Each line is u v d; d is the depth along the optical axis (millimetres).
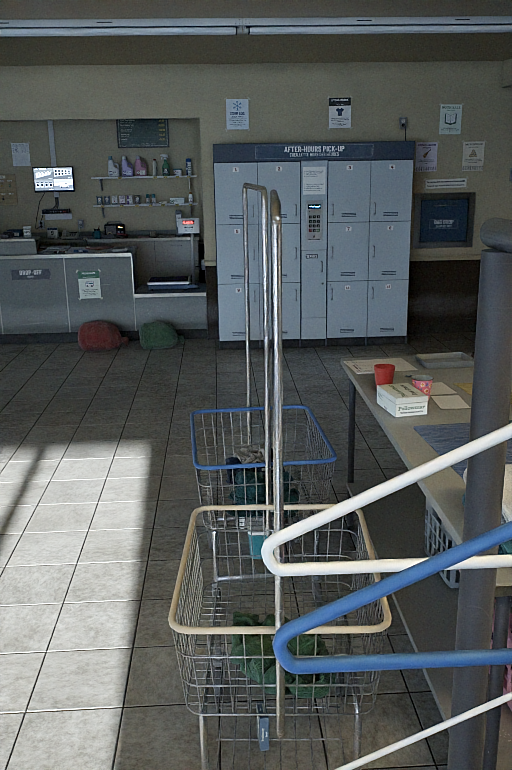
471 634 680
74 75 7055
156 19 4898
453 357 3471
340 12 4806
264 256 2576
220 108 7209
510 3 4621
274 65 7130
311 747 2113
